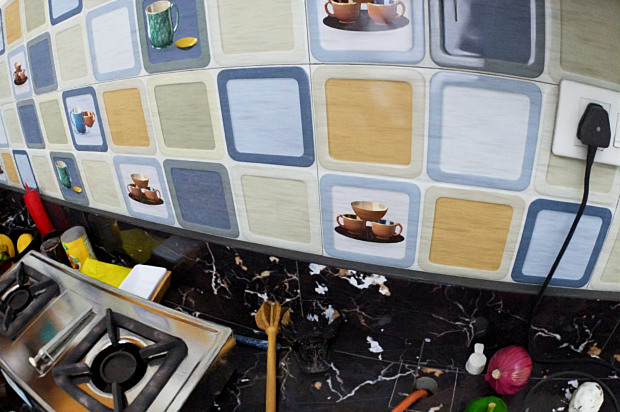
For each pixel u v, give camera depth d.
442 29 0.389
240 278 0.704
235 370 0.574
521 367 0.443
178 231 0.718
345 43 0.444
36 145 0.836
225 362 0.525
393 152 0.490
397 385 0.536
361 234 0.572
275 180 0.585
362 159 0.512
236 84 0.529
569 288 0.471
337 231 0.586
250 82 0.519
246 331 0.669
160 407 0.416
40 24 0.625
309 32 0.452
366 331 0.648
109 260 0.884
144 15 0.524
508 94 0.393
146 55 0.560
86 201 0.837
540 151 0.406
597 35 0.303
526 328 0.517
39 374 0.435
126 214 0.786
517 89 0.384
